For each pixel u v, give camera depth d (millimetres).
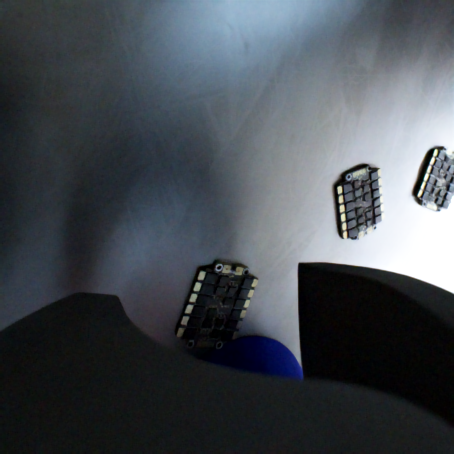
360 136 162
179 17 118
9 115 101
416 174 184
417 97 176
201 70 124
